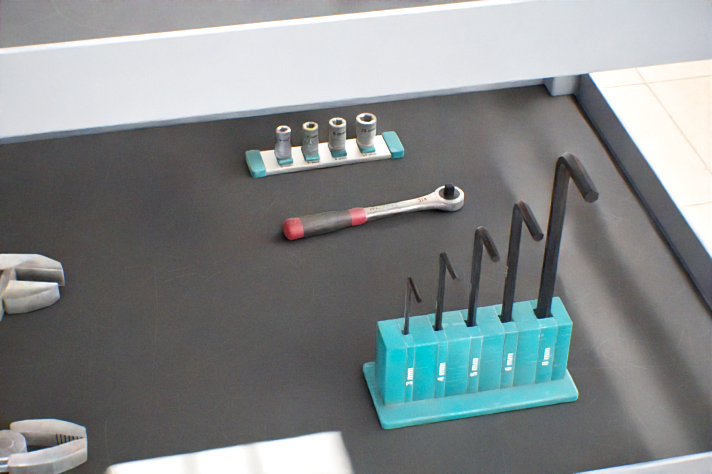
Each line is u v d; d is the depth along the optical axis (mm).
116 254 1090
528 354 959
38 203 1138
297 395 974
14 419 953
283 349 1010
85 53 632
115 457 928
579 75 1263
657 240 1112
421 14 657
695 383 989
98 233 1109
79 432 925
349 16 651
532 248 1102
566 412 965
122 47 634
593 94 1238
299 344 1014
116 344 1012
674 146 2097
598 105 1230
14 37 691
